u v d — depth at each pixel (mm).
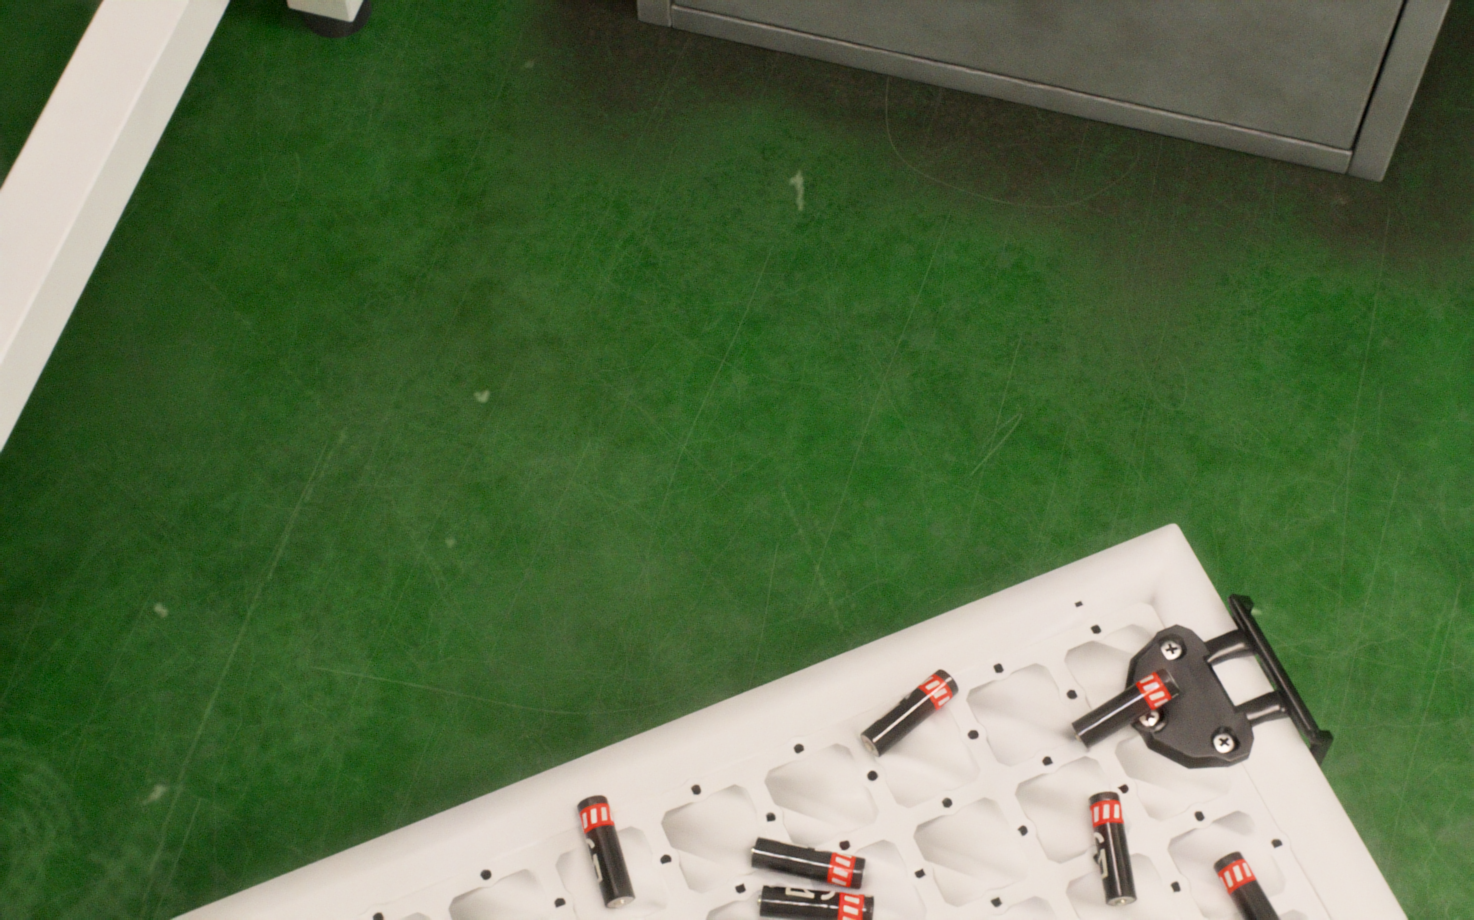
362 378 1405
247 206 1464
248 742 1295
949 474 1372
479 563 1346
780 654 1318
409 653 1320
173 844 1267
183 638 1325
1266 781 1085
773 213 1460
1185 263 1441
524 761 1289
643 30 1528
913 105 1499
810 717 1101
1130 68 1441
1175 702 1097
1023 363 1408
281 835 1269
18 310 1165
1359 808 1274
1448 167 1474
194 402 1397
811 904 1044
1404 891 1251
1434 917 1244
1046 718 1100
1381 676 1310
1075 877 1064
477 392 1400
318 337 1419
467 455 1380
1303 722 1094
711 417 1391
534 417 1391
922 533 1354
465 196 1467
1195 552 1347
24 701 1307
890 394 1398
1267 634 1323
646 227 1455
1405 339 1414
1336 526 1355
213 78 1512
